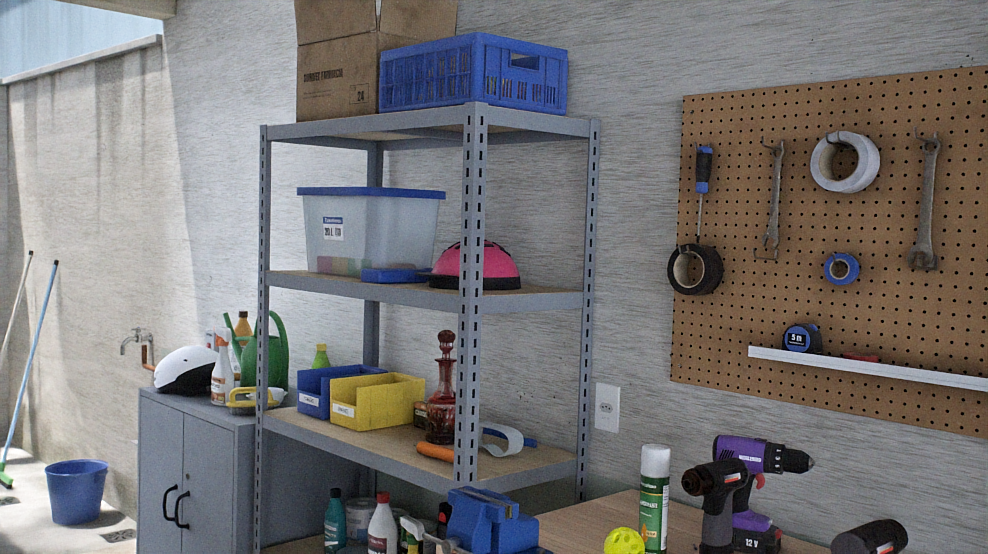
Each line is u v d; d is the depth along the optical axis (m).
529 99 2.194
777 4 1.949
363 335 2.994
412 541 2.401
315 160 3.288
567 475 2.296
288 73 3.409
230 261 3.779
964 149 1.662
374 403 2.553
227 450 2.823
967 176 1.660
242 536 2.807
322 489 2.991
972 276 1.657
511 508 1.668
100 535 4.354
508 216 2.563
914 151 1.726
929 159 1.688
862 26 1.817
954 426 1.686
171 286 4.201
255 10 3.575
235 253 3.746
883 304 1.774
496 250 2.271
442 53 2.177
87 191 4.941
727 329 2.027
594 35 2.319
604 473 2.327
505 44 2.123
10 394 6.022
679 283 2.045
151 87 4.305
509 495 2.586
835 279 1.811
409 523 2.407
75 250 5.096
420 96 2.250
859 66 1.822
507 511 1.661
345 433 2.504
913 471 1.764
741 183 1.993
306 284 2.530
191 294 4.052
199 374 3.147
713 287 2.020
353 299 3.133
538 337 2.488
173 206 4.165
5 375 6.037
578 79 2.361
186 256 4.080
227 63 3.755
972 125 1.652
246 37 3.633
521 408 2.543
